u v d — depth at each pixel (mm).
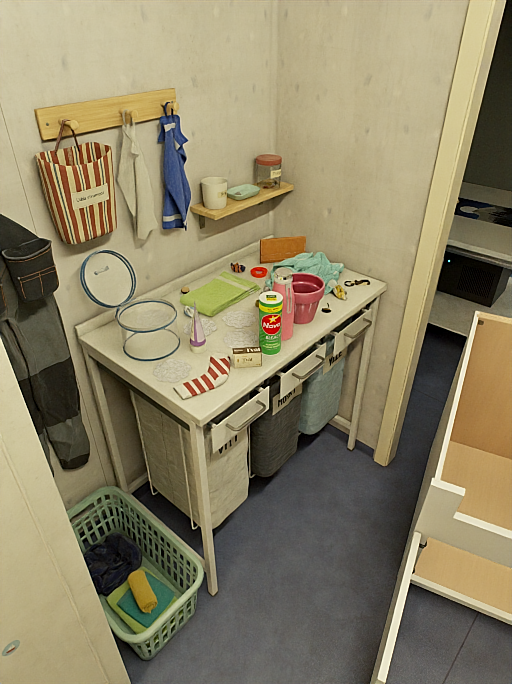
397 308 1812
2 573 884
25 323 1336
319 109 1664
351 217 1770
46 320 1371
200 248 1784
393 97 1482
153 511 2038
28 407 1450
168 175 1475
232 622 1677
